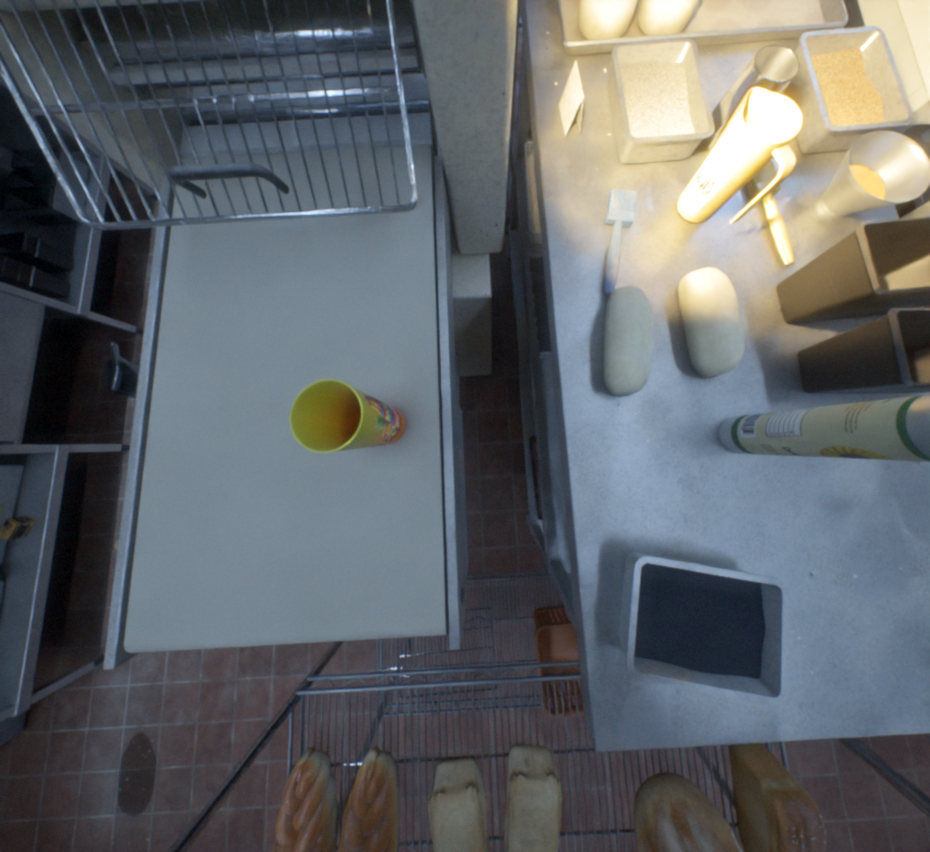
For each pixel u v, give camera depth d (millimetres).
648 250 394
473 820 425
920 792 319
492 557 1169
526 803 427
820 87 403
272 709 1099
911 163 358
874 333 290
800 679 319
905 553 337
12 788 1070
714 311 330
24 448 959
